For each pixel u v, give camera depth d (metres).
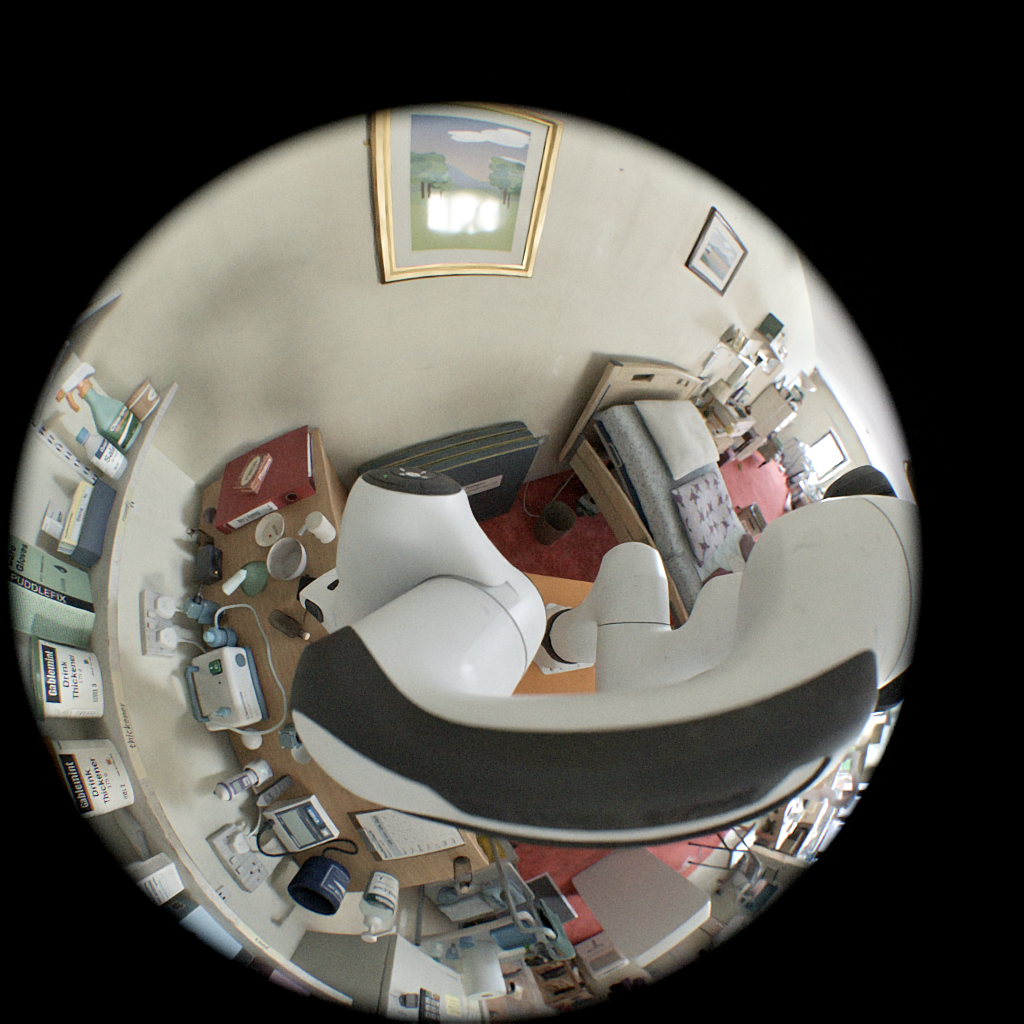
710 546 0.851
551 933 0.201
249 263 0.164
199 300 0.158
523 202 0.204
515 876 0.570
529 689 0.591
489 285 0.451
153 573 0.330
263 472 0.537
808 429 1.794
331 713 0.071
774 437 2.035
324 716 0.072
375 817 0.367
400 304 0.440
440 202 0.193
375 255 0.290
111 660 0.096
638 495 1.026
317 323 0.393
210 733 0.337
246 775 0.300
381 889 0.248
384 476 0.145
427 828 0.369
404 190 0.145
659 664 0.233
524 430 1.030
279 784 0.331
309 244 0.199
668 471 0.956
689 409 0.934
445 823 0.066
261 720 0.394
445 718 0.065
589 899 0.568
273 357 0.408
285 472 0.553
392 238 0.257
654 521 0.990
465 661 0.107
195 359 0.268
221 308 0.214
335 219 0.168
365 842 0.333
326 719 0.071
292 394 0.535
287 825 0.286
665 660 0.229
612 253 0.344
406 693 0.078
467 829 0.062
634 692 0.053
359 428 0.776
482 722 0.062
